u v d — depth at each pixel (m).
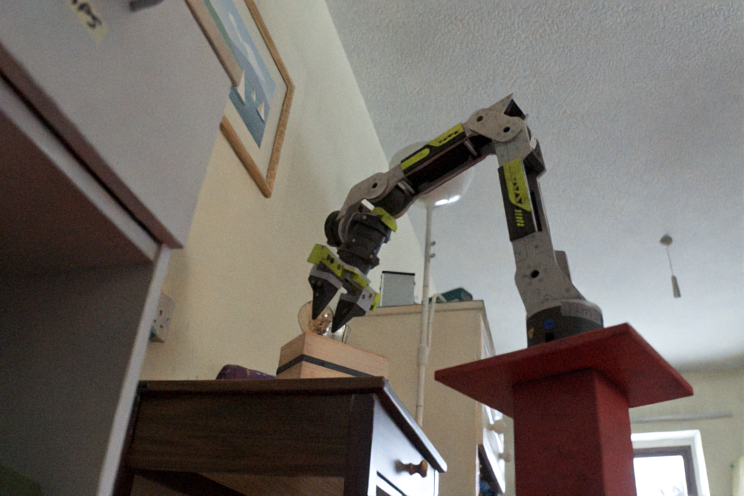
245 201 1.494
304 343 0.916
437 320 1.882
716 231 3.335
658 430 4.950
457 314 1.875
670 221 3.291
